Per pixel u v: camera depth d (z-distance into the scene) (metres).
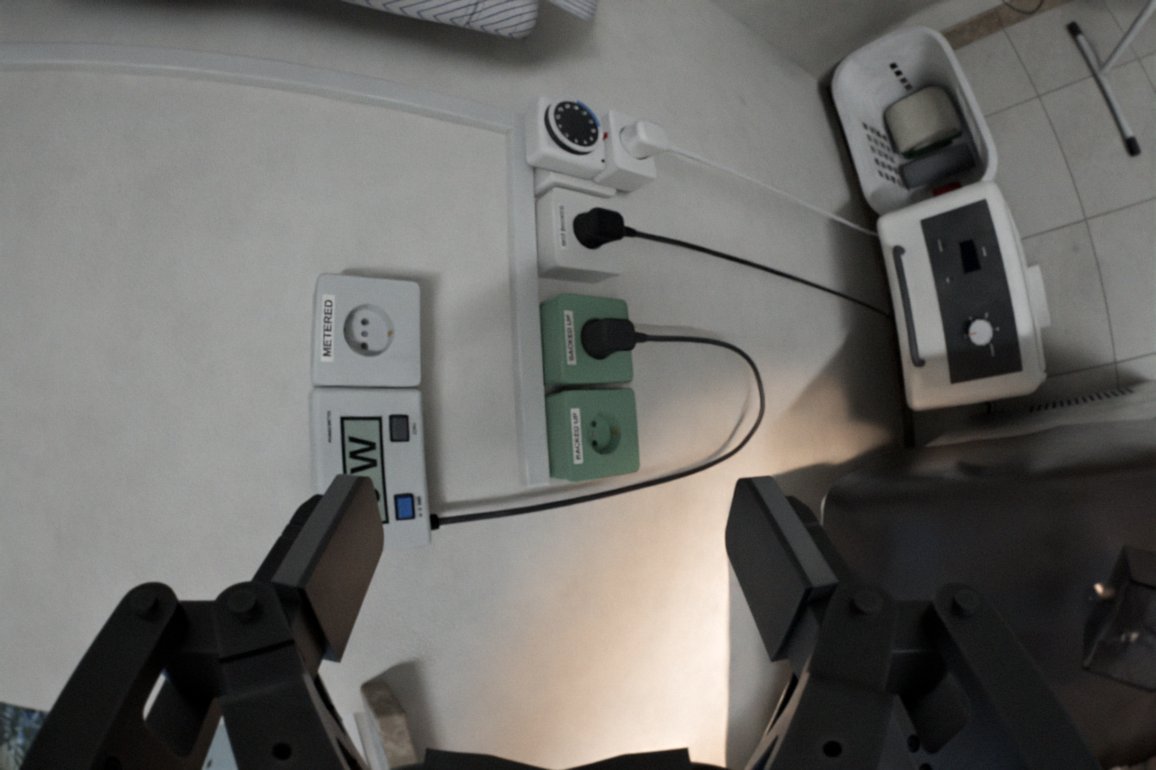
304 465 0.340
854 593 0.062
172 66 0.301
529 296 0.476
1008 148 0.847
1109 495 0.207
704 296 0.652
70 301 0.244
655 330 0.585
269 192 0.363
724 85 0.829
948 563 0.319
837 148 1.115
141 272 0.287
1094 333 0.673
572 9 0.407
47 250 0.233
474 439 0.430
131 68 0.280
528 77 0.556
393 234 0.425
